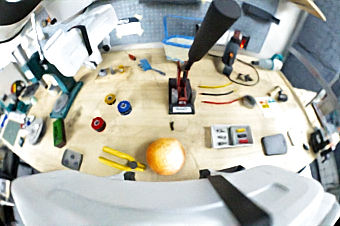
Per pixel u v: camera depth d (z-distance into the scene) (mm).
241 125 335
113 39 603
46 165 242
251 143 307
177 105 391
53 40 112
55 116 347
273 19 370
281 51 573
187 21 510
